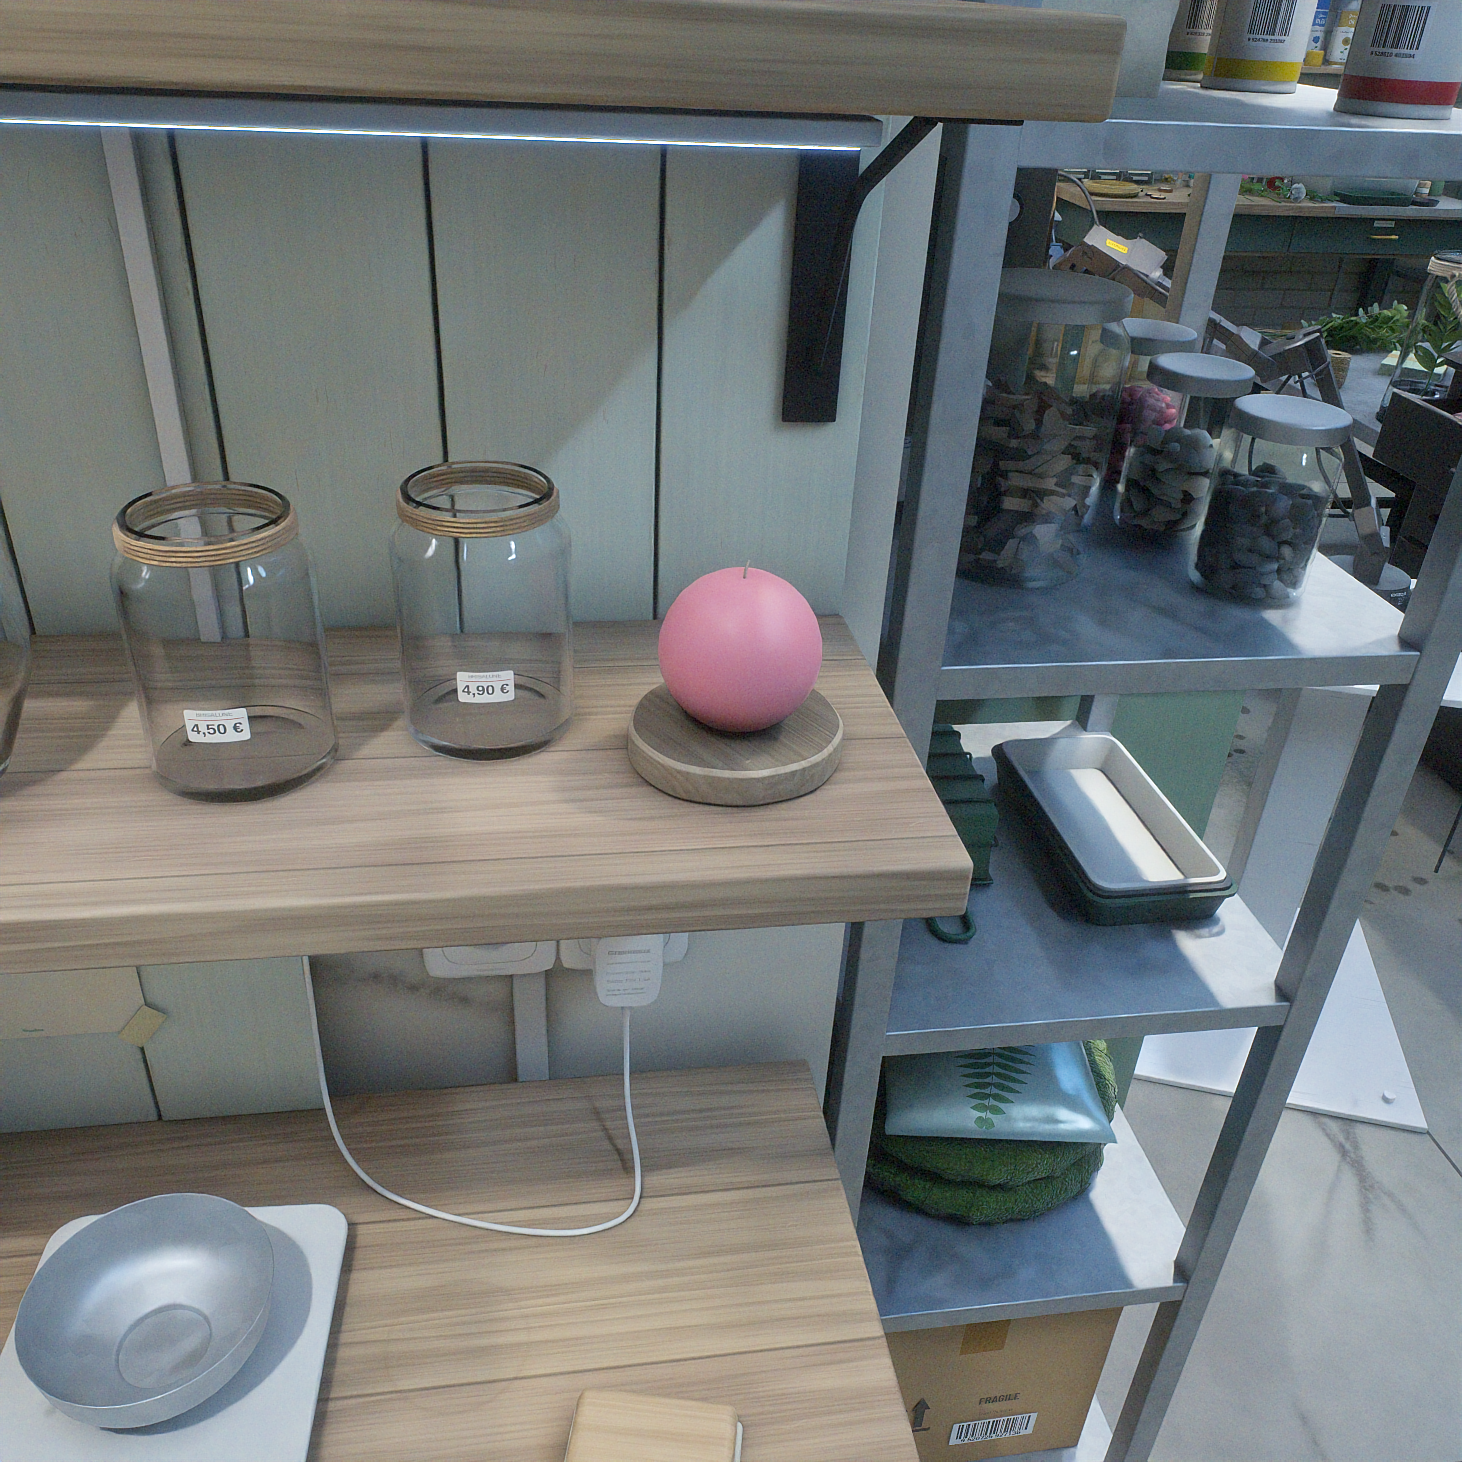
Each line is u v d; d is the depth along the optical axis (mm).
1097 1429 1459
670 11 343
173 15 327
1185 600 922
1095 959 1065
